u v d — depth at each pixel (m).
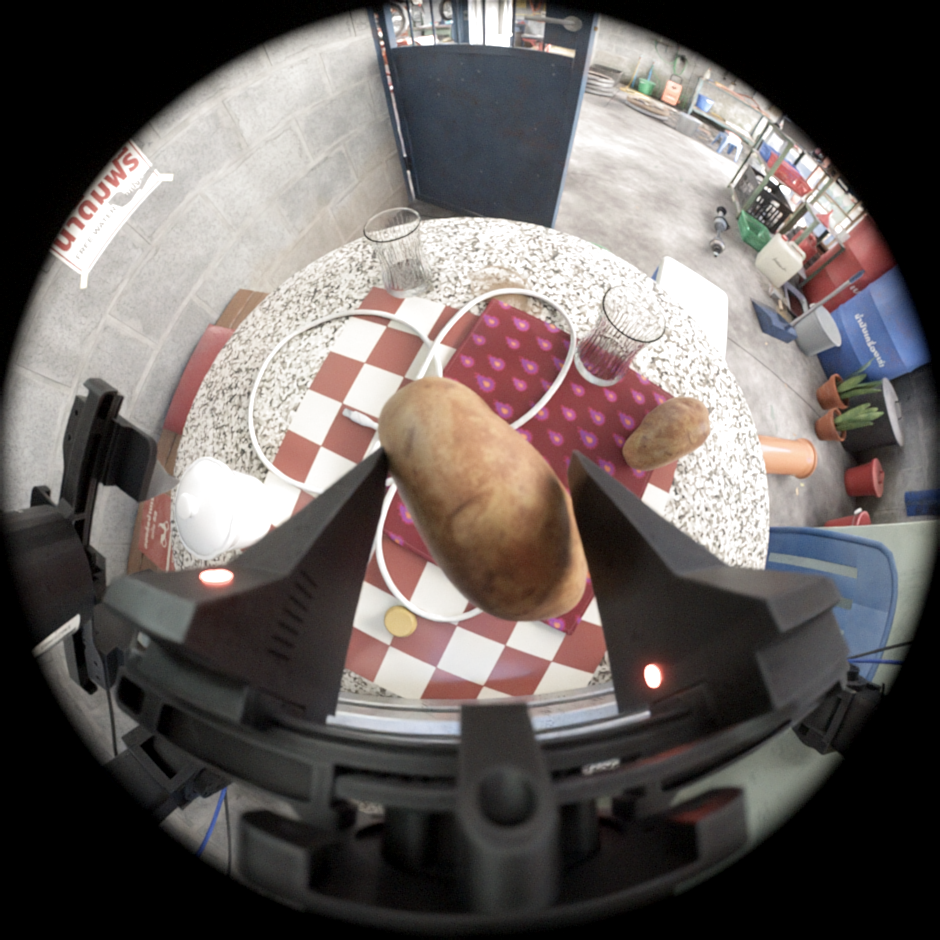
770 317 0.994
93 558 0.064
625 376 0.292
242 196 0.502
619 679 0.067
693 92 1.329
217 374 0.316
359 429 0.295
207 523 0.197
